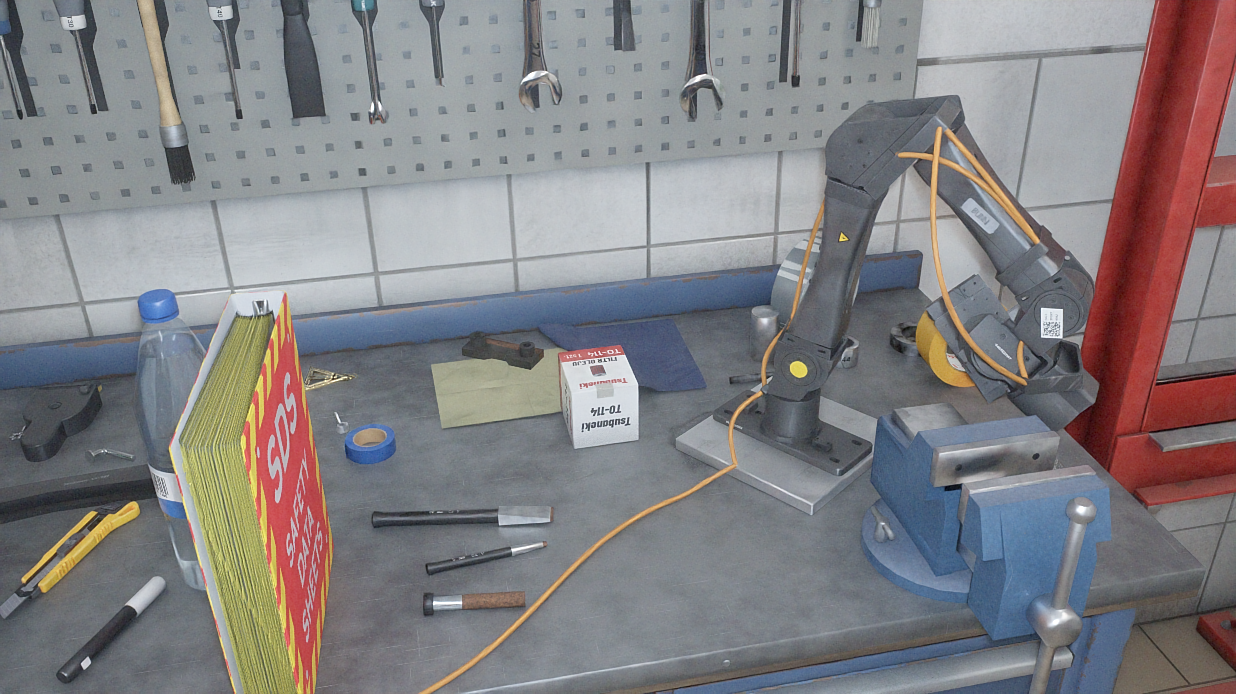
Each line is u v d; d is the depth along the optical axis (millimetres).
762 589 1095
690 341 1556
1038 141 1656
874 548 1122
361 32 1359
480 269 1569
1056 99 1628
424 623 1061
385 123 1420
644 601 1083
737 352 1526
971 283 1224
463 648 1030
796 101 1523
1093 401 1093
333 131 1411
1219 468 1529
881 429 1168
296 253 1501
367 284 1544
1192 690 1919
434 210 1512
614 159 1509
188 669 1011
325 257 1512
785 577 1110
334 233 1498
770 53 1481
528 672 1002
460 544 1166
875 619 1054
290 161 1418
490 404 1412
